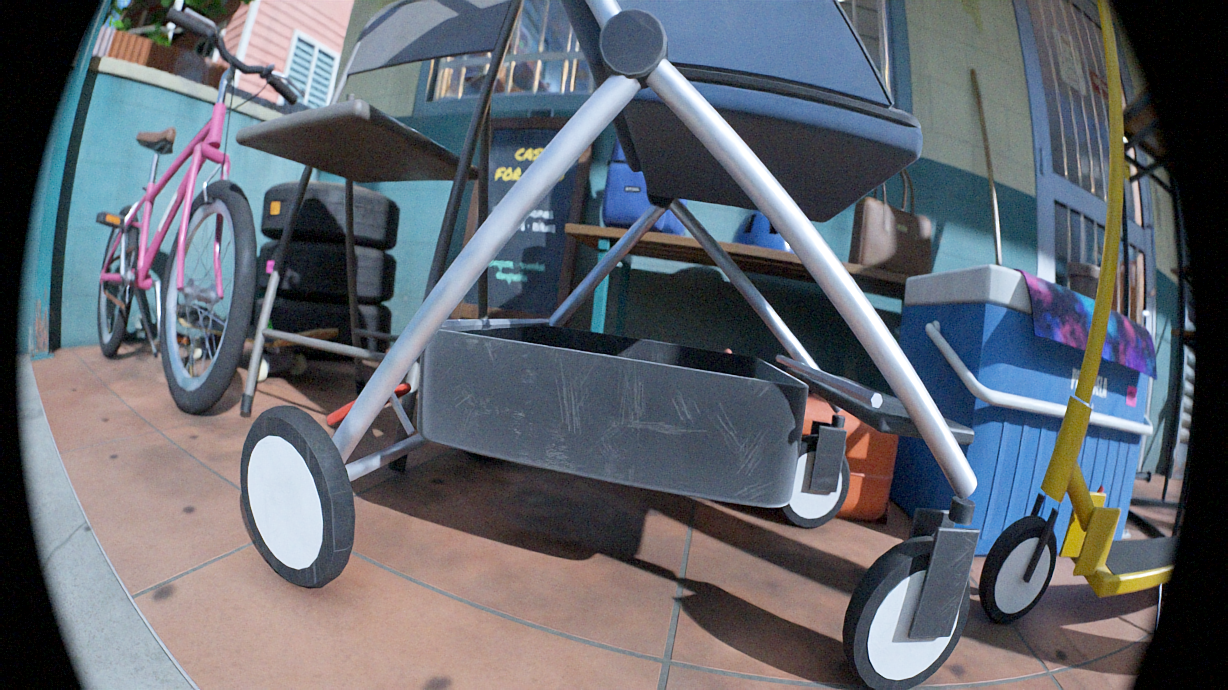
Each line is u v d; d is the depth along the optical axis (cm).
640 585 51.1
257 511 36.8
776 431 37.0
